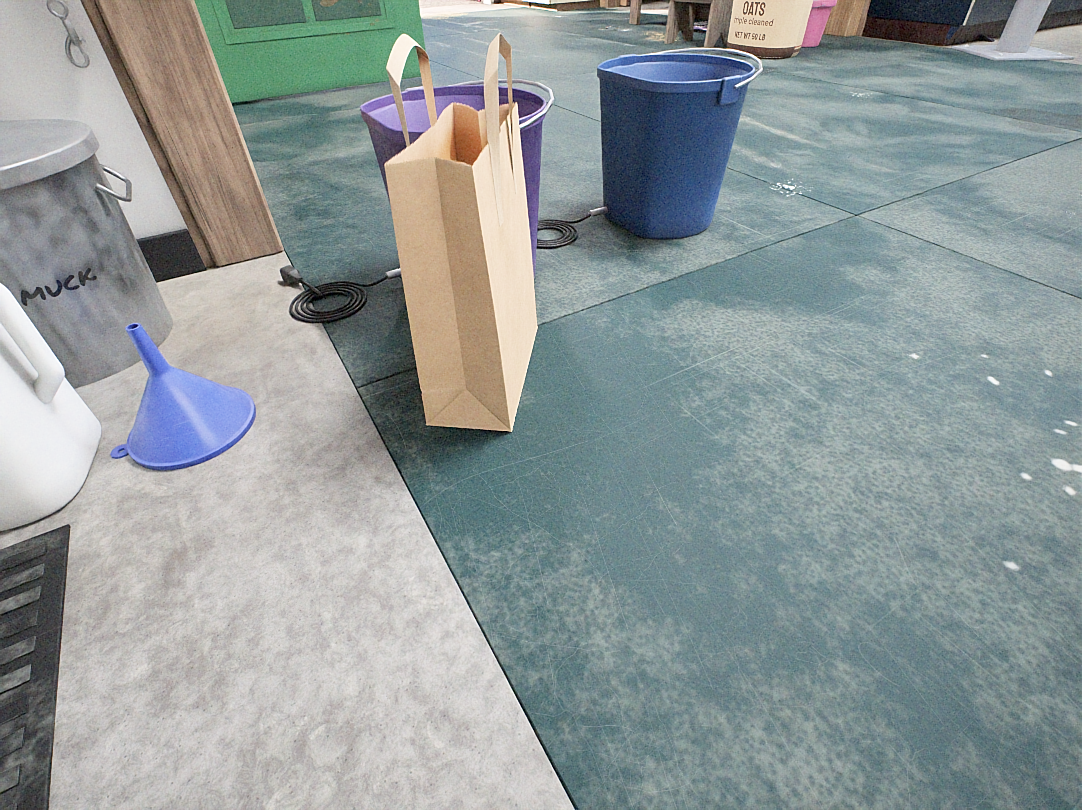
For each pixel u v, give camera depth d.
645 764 0.438
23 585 0.570
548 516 0.629
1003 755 0.435
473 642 0.518
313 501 0.654
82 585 0.575
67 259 0.751
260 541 0.612
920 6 3.000
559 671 0.496
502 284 0.643
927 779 0.424
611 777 0.432
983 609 0.529
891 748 0.441
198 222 1.071
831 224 1.222
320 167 1.633
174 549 0.607
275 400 0.801
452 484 0.669
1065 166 1.477
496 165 0.581
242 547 0.607
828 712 0.463
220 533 0.622
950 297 0.972
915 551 0.580
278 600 0.556
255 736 0.461
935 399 0.764
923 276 1.032
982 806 0.410
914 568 0.565
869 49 2.960
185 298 1.043
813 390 0.786
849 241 1.154
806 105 2.049
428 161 0.531
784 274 1.051
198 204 1.053
